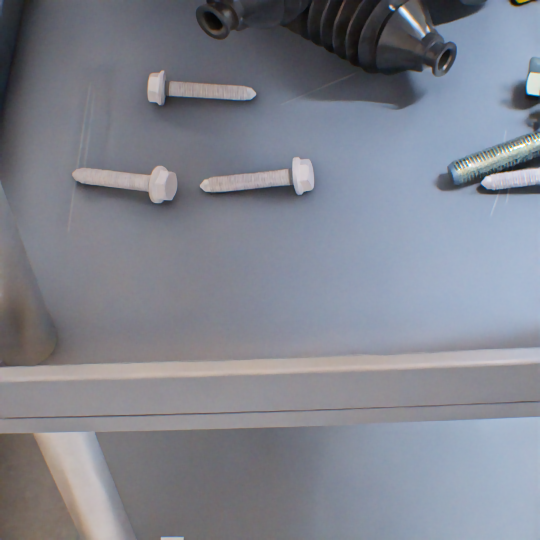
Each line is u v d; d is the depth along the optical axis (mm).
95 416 580
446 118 662
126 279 622
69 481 680
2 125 690
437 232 621
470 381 550
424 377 549
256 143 664
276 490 857
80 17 733
